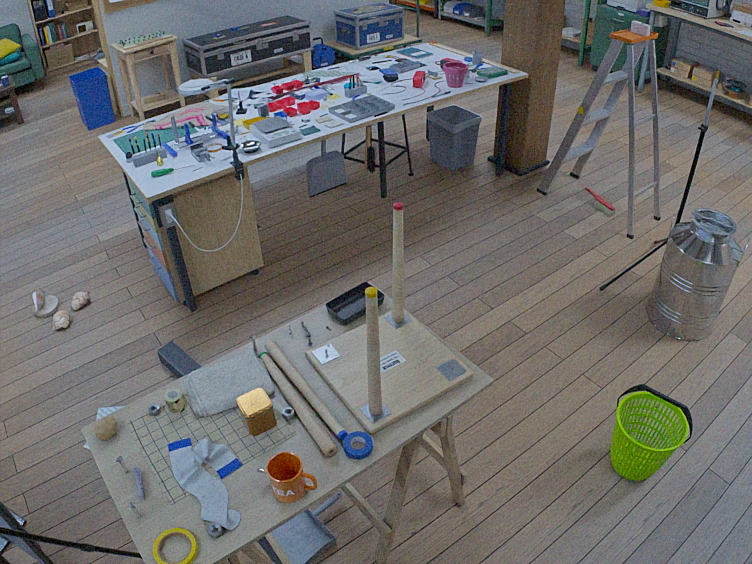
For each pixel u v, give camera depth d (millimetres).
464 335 2781
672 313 2649
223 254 2960
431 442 2033
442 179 3970
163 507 1294
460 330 2809
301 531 2009
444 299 2990
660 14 4782
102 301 3050
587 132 4573
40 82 6101
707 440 2227
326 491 1331
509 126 3894
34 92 6096
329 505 2040
